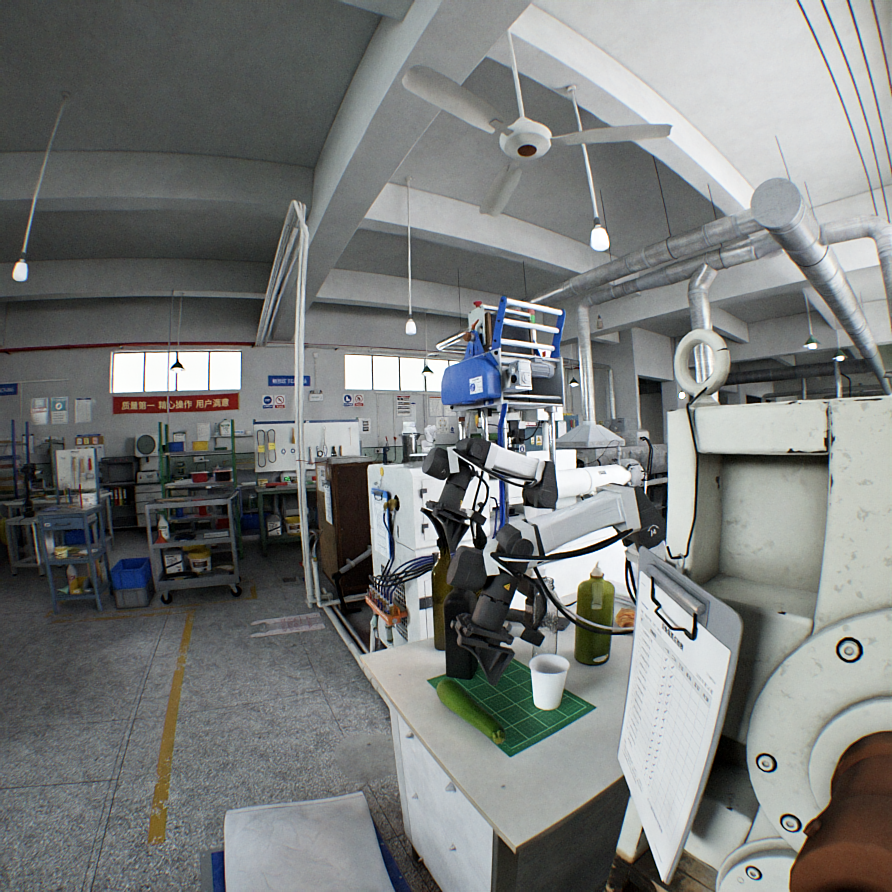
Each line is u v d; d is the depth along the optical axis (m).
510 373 1.824
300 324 2.728
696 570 0.380
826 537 0.254
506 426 1.903
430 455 0.972
